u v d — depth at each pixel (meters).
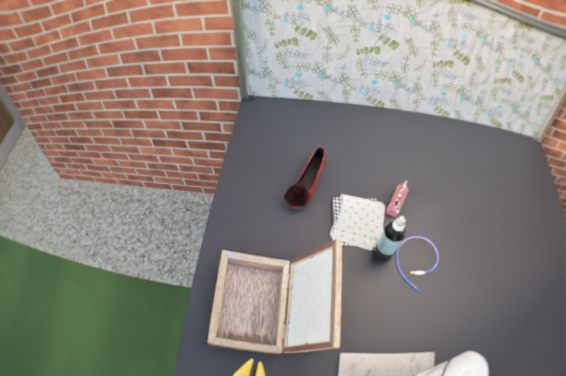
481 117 1.344
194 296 0.947
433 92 1.289
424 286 0.960
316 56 1.234
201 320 0.906
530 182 1.187
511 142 1.317
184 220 2.106
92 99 1.560
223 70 1.380
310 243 1.048
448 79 1.217
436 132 1.327
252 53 1.251
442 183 1.178
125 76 1.427
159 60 1.346
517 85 1.135
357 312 0.922
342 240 1.046
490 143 1.305
